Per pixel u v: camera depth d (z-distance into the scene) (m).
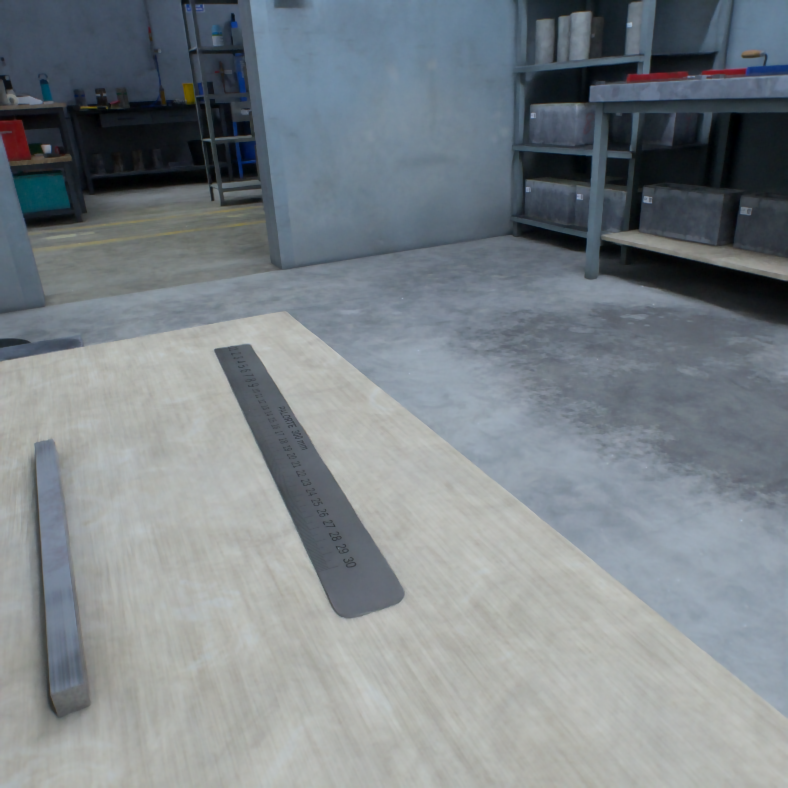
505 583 0.262
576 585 0.259
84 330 2.625
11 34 6.743
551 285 2.865
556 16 3.557
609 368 1.999
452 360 2.125
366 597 0.258
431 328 2.425
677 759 0.191
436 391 1.911
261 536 0.299
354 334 2.409
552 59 3.382
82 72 7.111
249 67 3.134
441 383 1.962
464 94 3.488
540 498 1.387
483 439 1.634
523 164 3.787
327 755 0.198
